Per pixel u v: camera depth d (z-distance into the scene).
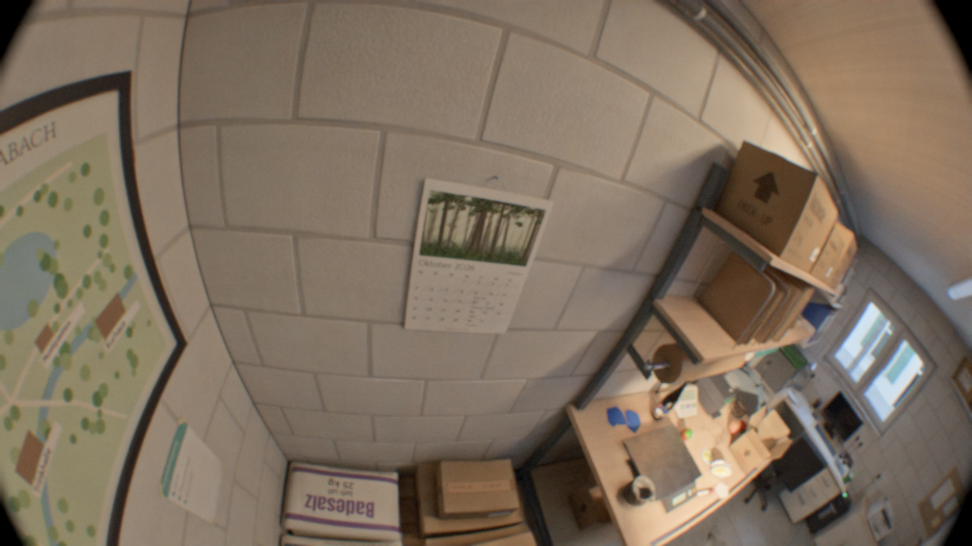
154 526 0.215
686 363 0.889
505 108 0.547
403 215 0.639
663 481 0.931
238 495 0.638
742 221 0.662
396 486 1.258
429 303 0.782
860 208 0.995
